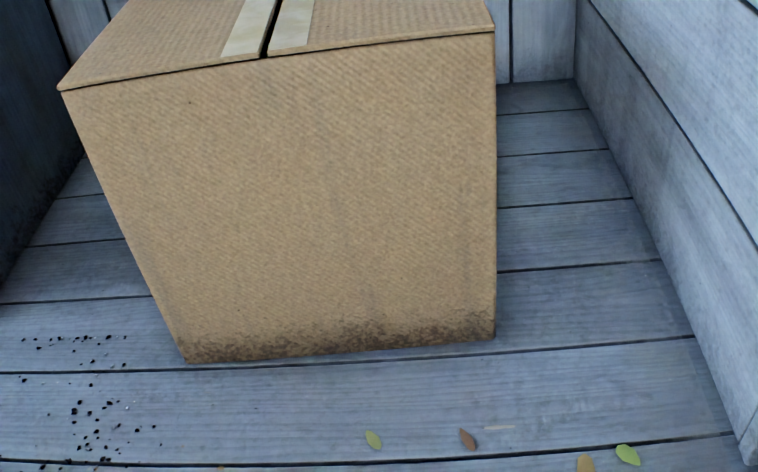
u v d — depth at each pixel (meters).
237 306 0.465
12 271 0.638
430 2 0.364
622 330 0.480
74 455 0.453
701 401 0.420
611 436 0.412
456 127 0.369
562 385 0.450
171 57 0.352
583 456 0.403
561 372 0.459
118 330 0.551
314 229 0.418
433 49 0.337
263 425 0.458
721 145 0.394
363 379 0.479
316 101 0.358
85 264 0.631
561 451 0.413
